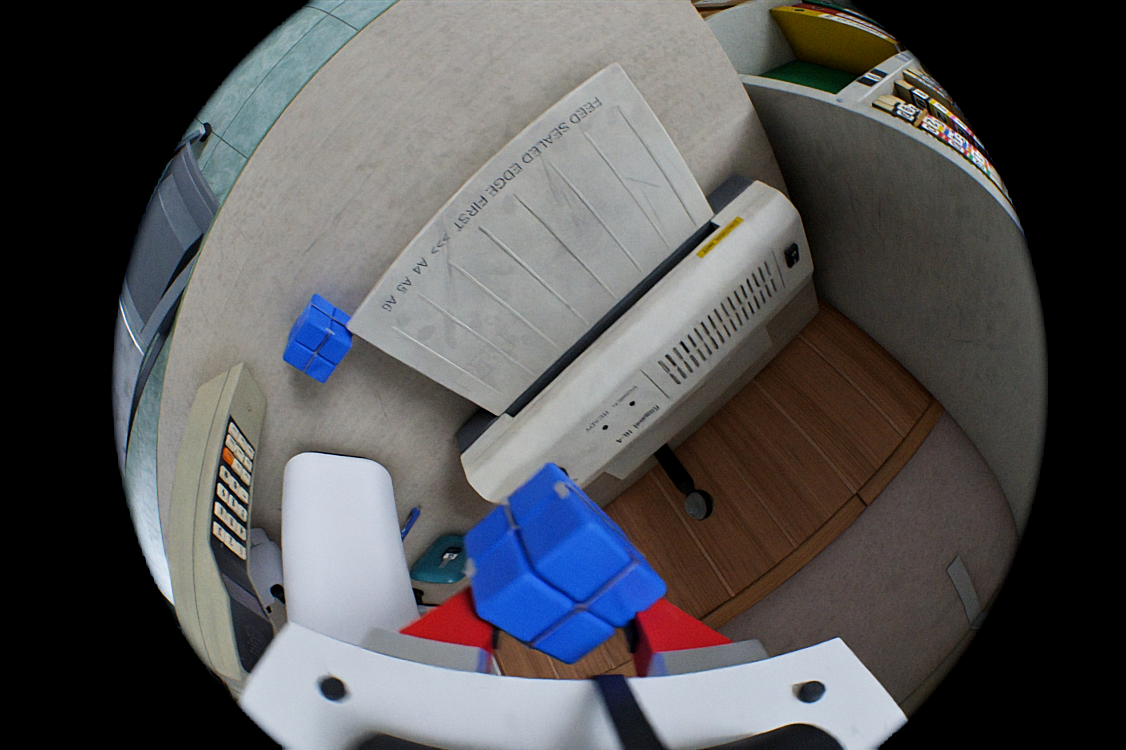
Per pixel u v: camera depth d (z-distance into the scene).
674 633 0.092
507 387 0.334
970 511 0.283
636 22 0.201
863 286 0.392
